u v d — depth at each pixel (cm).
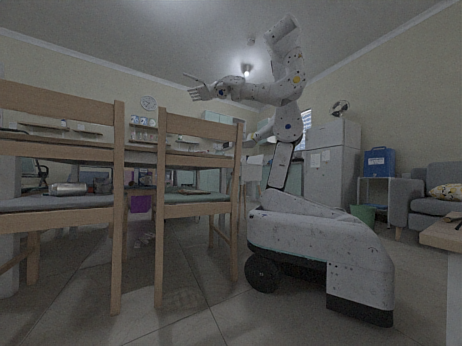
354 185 219.9
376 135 214.9
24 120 222.6
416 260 106.8
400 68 195.6
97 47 235.9
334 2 168.8
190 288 74.9
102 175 219.7
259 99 73.7
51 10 184.0
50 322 56.1
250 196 366.6
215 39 217.4
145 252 109.0
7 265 59.4
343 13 179.7
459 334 31.1
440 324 59.0
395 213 138.4
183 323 56.9
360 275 55.3
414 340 52.9
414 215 129.9
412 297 72.5
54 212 52.7
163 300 67.3
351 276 56.4
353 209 167.9
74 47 236.9
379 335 54.2
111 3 174.9
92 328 54.3
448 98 163.8
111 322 56.7
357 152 223.5
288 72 68.7
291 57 66.5
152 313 60.8
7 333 51.9
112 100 273.8
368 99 223.6
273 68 87.6
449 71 163.6
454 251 29.9
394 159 190.4
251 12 180.9
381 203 208.8
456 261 31.6
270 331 54.7
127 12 184.2
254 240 74.0
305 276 74.9
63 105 50.7
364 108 227.5
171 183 289.4
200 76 298.1
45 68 232.4
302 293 73.3
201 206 75.2
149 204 247.3
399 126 195.3
